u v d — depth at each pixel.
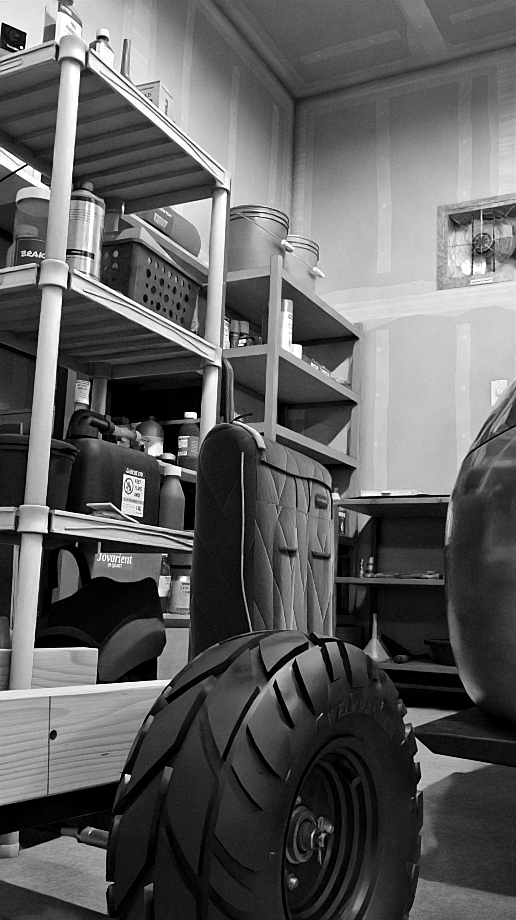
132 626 1.628
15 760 0.741
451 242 4.206
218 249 1.889
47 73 1.573
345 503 3.619
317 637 0.784
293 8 3.959
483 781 1.998
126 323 1.663
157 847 0.654
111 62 1.617
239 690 0.697
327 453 3.798
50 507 1.444
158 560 2.708
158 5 3.527
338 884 0.797
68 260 1.557
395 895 0.811
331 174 4.502
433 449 4.013
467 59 4.253
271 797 0.657
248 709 0.690
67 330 1.729
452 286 4.095
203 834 0.634
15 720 0.744
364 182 4.405
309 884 0.788
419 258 4.199
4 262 2.699
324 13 3.983
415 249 4.217
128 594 1.813
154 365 1.953
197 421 3.302
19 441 1.417
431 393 4.061
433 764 2.193
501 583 1.159
